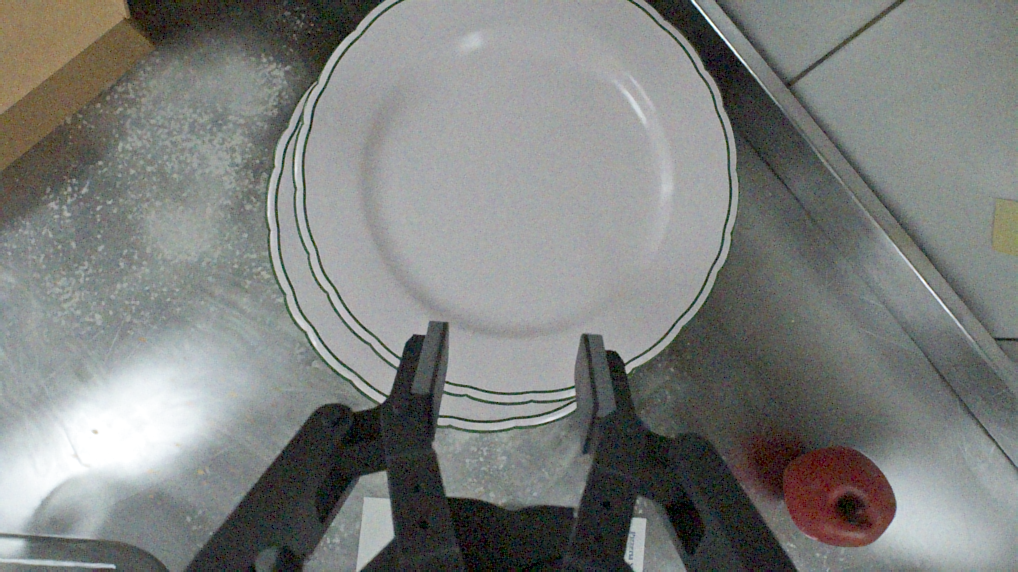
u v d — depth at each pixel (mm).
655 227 322
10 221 379
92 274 380
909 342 411
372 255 309
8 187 380
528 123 324
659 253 317
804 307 408
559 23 316
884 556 400
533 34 320
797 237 411
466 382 304
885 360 409
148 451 374
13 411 371
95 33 387
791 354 405
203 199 387
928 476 405
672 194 318
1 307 375
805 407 403
